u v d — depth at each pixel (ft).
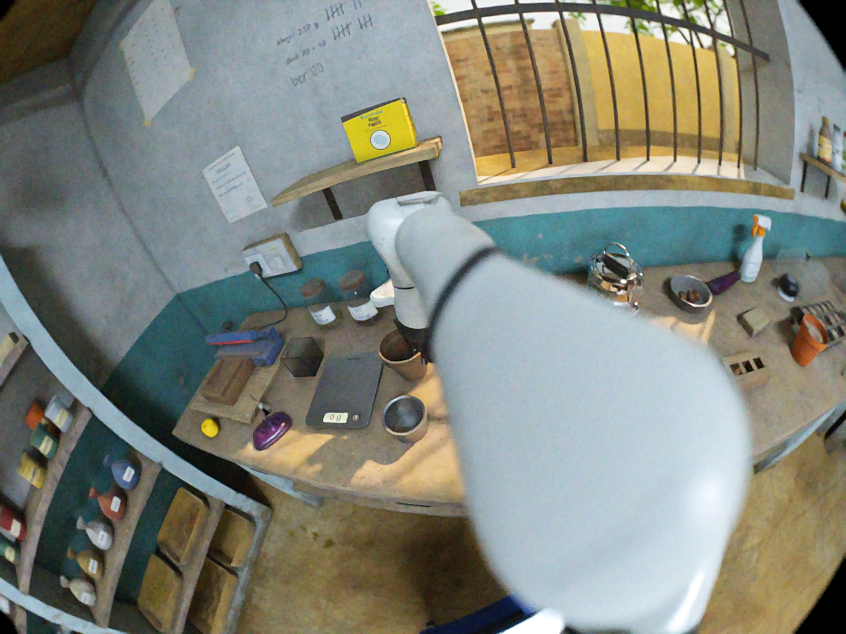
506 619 1.711
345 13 1.357
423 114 1.883
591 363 0.185
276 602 2.781
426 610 2.510
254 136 2.146
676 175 1.599
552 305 0.248
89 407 1.768
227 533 3.670
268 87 1.817
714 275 1.814
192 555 2.433
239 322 4.098
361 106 1.900
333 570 3.198
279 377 2.637
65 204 1.885
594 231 2.205
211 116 2.001
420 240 0.670
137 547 2.133
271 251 2.870
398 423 1.912
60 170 1.661
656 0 0.756
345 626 2.441
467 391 0.308
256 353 2.700
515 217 2.315
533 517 0.173
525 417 0.219
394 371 2.299
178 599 1.818
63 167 1.698
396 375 2.261
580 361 0.194
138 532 2.284
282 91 1.844
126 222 2.988
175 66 1.569
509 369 0.258
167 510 2.956
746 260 1.482
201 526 2.772
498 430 0.242
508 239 2.469
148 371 3.323
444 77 1.656
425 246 0.629
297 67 1.692
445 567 2.961
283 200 1.978
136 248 3.210
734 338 1.319
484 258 0.393
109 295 2.760
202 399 2.622
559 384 0.202
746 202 1.380
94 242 2.468
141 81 1.609
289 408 2.297
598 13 1.130
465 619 1.951
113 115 1.852
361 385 2.204
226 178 2.465
